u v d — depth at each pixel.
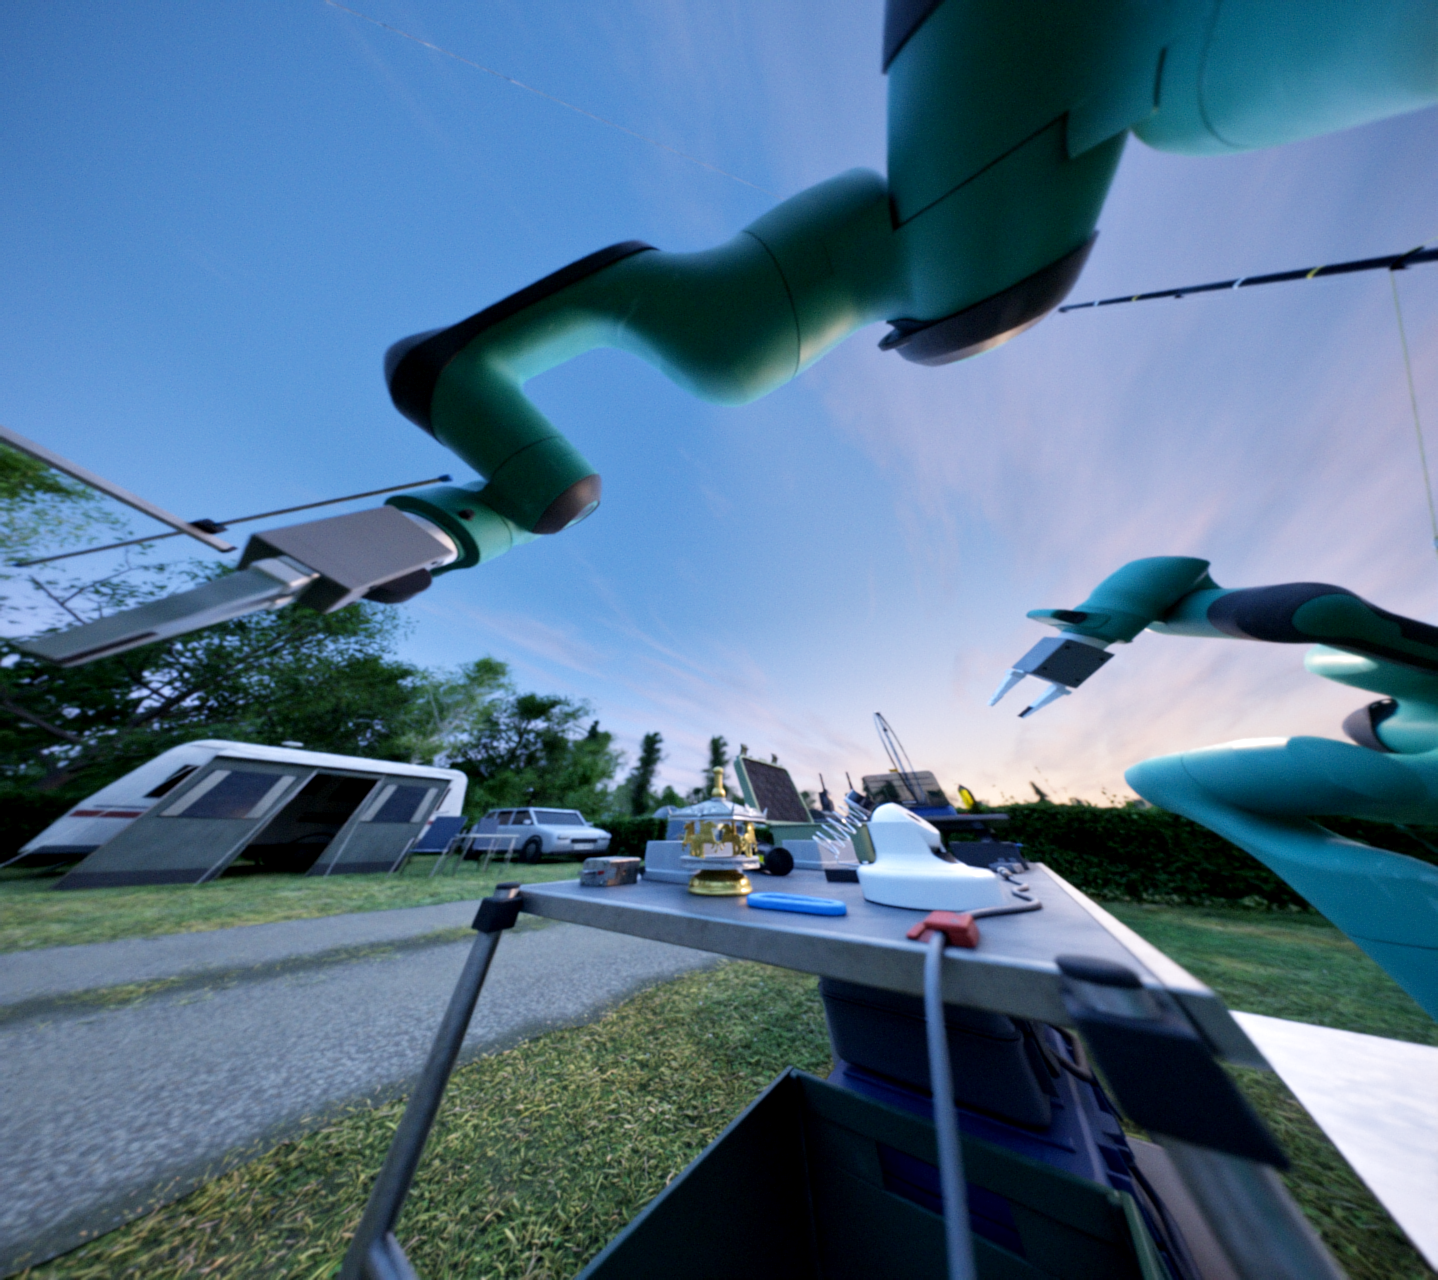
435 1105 0.225
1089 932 0.181
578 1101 0.745
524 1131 0.676
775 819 0.818
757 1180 0.302
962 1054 0.372
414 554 0.245
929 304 0.221
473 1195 0.555
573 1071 0.842
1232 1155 0.085
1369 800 0.335
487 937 0.286
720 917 0.212
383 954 1.638
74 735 7.952
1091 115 0.145
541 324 0.233
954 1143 0.099
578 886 0.344
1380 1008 1.159
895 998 0.426
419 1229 0.505
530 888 0.332
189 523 0.475
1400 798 0.326
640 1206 0.537
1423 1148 0.244
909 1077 0.384
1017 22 0.134
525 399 0.268
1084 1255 0.247
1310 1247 0.078
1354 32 0.084
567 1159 0.616
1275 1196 0.082
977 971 0.140
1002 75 0.144
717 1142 0.294
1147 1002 0.107
